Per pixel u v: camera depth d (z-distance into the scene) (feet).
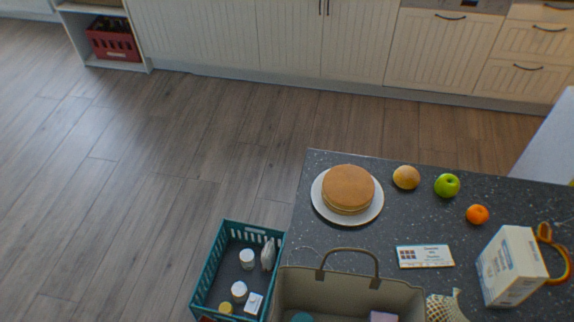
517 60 8.168
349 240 4.083
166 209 7.964
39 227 7.786
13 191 8.367
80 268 7.209
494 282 3.466
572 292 3.675
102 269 7.183
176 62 10.601
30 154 9.022
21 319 6.655
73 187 8.387
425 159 8.581
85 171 8.655
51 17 12.484
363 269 3.878
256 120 9.500
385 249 4.006
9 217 7.956
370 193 4.146
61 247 7.492
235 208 7.929
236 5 8.609
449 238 4.063
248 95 10.082
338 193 4.153
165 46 9.969
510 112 9.412
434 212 4.264
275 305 3.117
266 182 8.317
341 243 4.064
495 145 8.774
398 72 9.002
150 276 7.070
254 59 9.604
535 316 3.549
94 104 10.041
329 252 2.885
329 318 3.579
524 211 4.238
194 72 10.657
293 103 9.841
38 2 11.848
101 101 10.106
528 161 6.655
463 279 3.784
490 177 4.536
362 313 3.495
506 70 8.389
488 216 4.213
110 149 9.046
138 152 8.961
